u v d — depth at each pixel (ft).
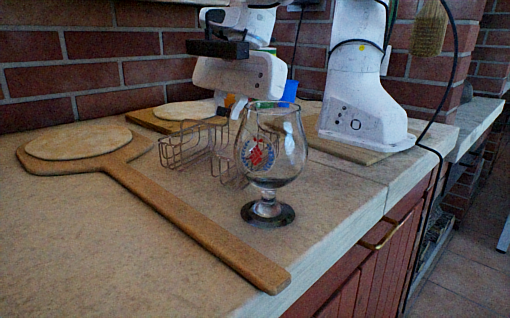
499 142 8.464
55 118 2.521
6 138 2.229
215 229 1.221
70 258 1.105
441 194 3.609
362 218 1.496
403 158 2.038
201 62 2.034
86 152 1.853
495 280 5.056
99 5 2.537
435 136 2.479
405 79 2.972
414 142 2.191
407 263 3.338
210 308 0.922
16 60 2.244
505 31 5.052
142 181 1.582
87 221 1.314
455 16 2.582
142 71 2.944
